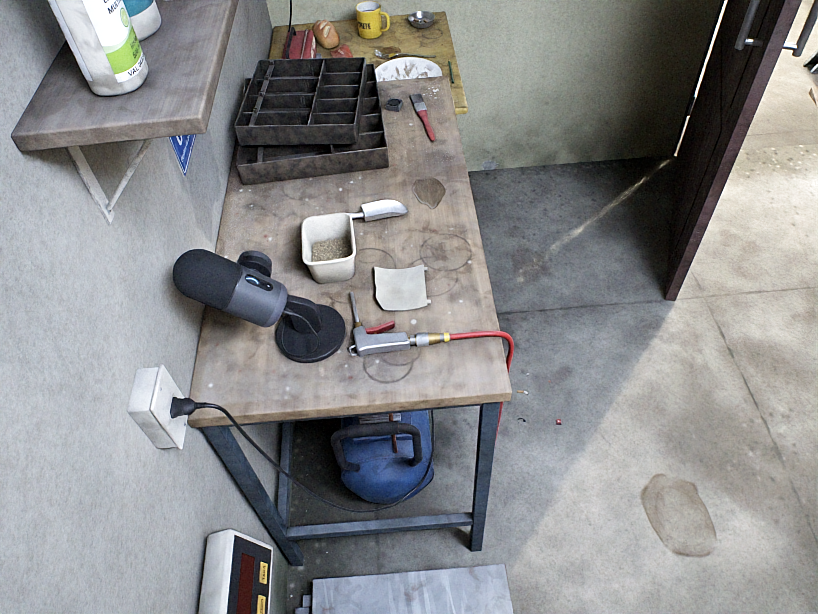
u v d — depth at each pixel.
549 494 1.782
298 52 1.758
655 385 1.988
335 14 2.137
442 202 1.331
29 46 0.664
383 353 1.092
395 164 1.421
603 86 2.424
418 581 1.579
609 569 1.642
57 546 0.639
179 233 1.088
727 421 1.893
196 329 1.134
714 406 1.928
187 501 1.014
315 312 1.063
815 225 2.395
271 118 1.425
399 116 1.539
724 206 2.488
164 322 0.986
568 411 1.947
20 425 0.598
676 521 1.711
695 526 1.699
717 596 1.582
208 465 1.133
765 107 2.898
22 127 0.623
